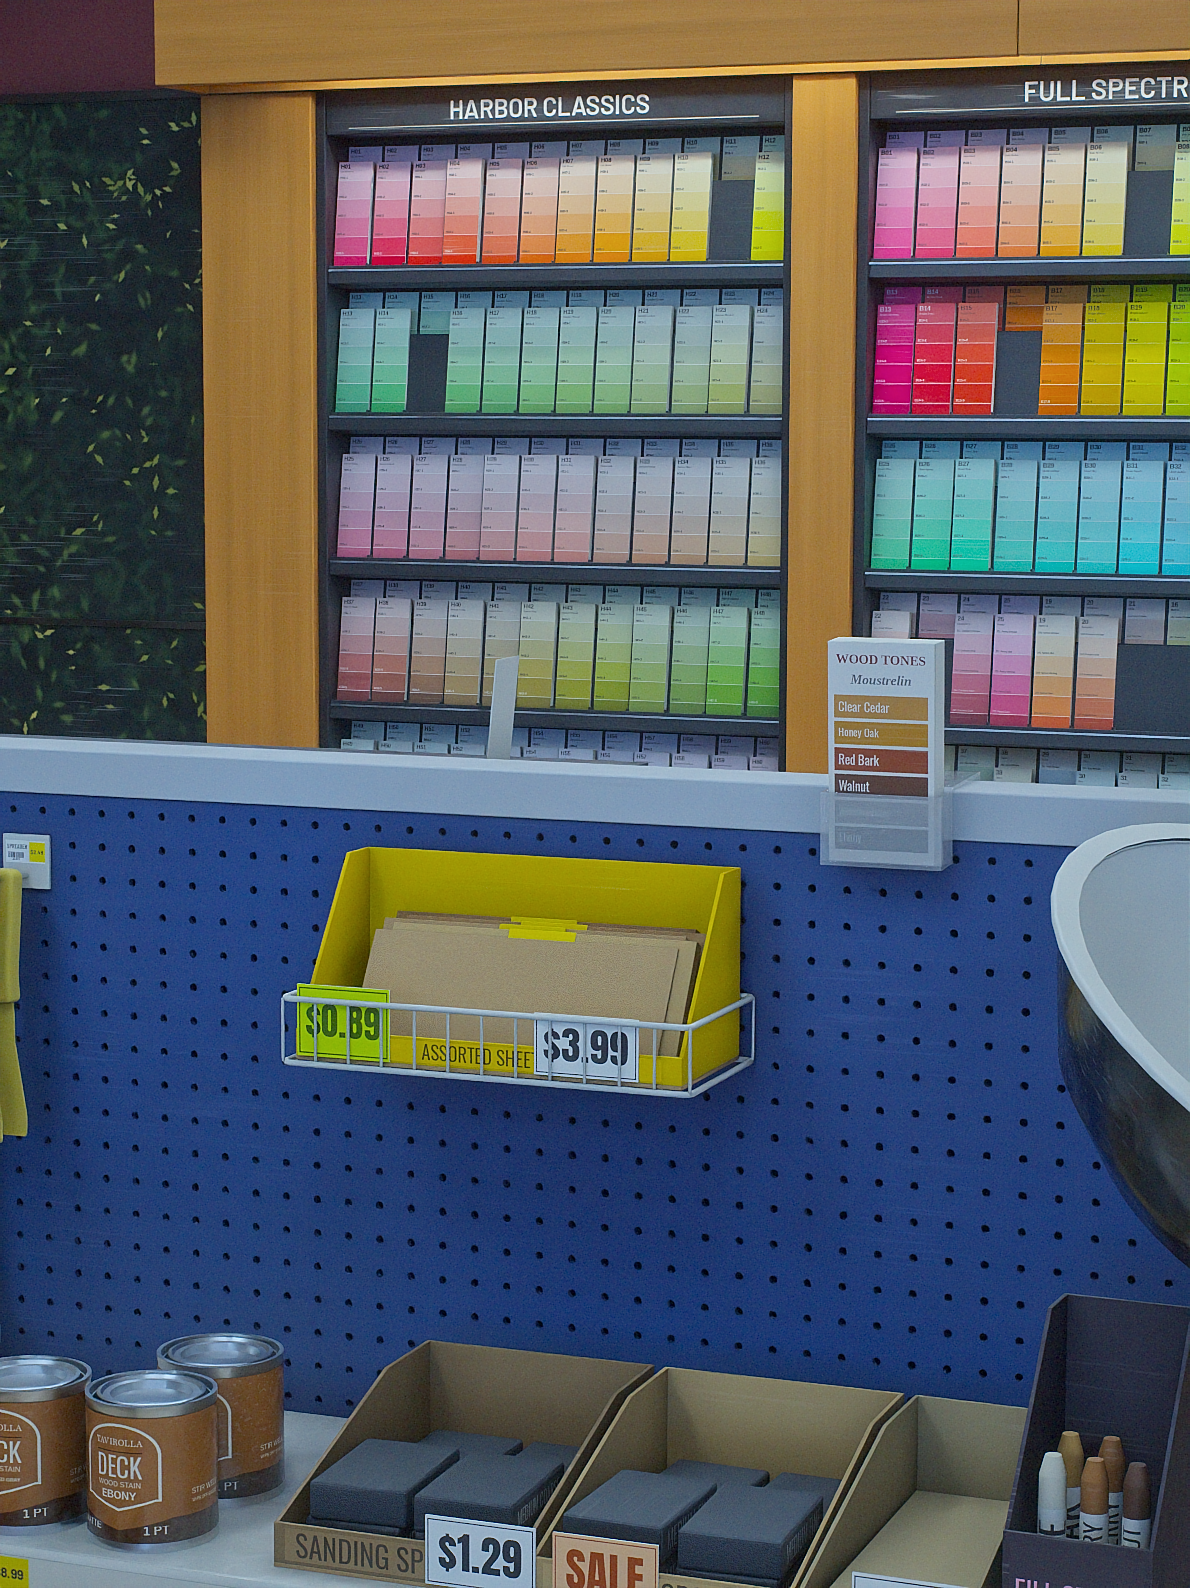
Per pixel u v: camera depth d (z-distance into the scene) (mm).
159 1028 2515
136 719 5003
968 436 4332
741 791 2322
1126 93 4181
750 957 2336
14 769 2534
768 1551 2066
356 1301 2479
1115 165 4228
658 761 4544
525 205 4527
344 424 4627
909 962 2294
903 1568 2105
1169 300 4256
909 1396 2328
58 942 2540
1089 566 4284
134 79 4912
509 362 4559
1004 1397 2302
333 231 4622
